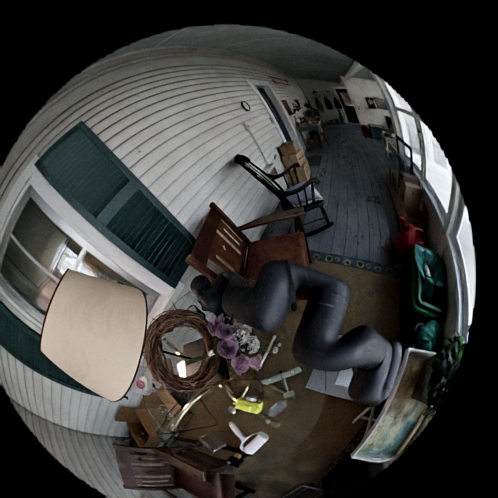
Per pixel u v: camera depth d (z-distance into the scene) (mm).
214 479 374
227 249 1191
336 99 2322
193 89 782
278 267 278
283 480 379
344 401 668
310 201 1337
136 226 919
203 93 877
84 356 195
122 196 790
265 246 1270
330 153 2381
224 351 469
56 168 362
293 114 2345
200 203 1299
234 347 495
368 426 281
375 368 173
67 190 491
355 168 1750
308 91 2774
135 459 429
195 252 933
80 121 303
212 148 1215
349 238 1341
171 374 475
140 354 277
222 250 1142
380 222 1154
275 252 1185
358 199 1470
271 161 1962
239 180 1581
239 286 374
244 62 853
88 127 387
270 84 1509
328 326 215
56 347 156
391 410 220
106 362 223
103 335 236
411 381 223
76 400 614
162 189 1023
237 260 1262
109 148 620
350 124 3014
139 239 966
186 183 1151
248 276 1202
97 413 763
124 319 289
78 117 276
